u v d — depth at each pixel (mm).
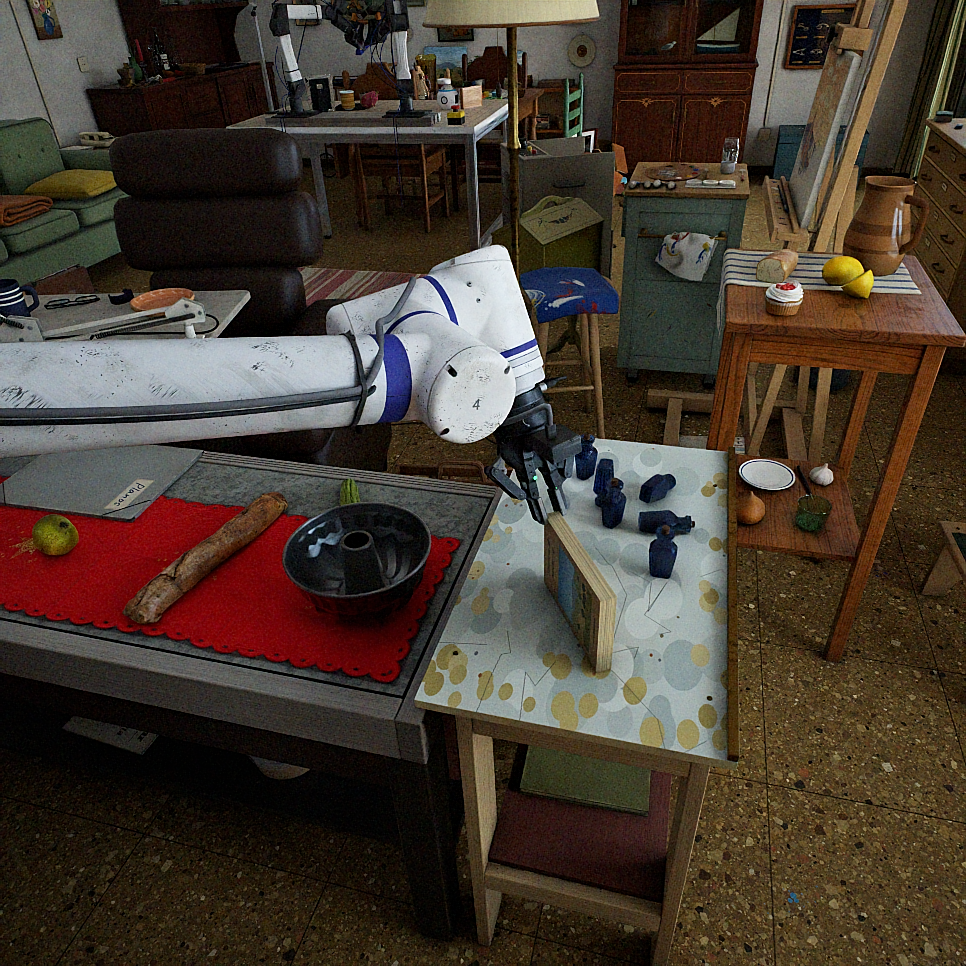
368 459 2085
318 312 2028
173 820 1486
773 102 5621
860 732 1599
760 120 5710
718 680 868
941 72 4811
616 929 1287
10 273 3677
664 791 1220
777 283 1371
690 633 931
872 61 1625
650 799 1209
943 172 3039
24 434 536
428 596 1131
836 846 1394
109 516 1320
